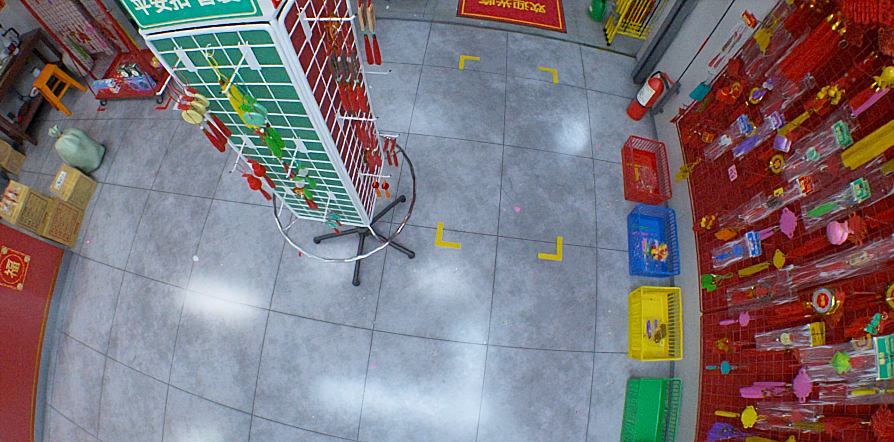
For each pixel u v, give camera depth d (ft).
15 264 4.392
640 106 7.152
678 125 6.409
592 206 6.785
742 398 3.644
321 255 6.345
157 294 5.937
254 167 2.819
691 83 5.922
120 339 5.539
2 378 3.676
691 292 5.503
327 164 2.939
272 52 1.710
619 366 5.696
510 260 6.381
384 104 7.537
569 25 8.687
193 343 5.652
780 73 3.410
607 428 5.298
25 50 5.936
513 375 5.668
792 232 3.242
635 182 6.379
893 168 1.764
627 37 8.667
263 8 1.489
